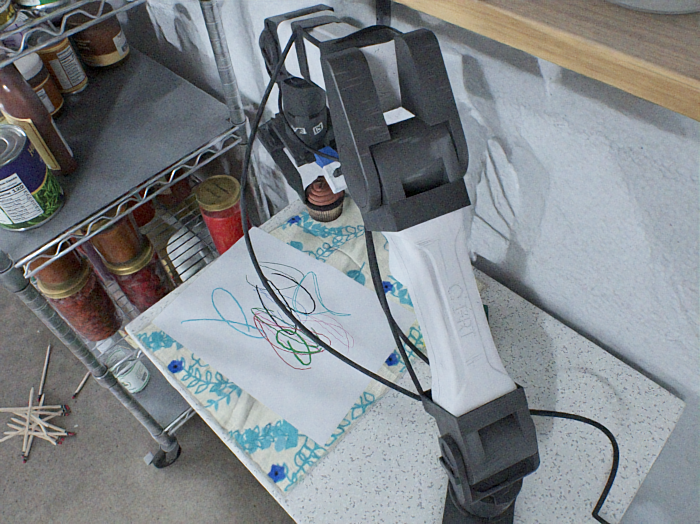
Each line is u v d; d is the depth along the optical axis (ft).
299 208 2.734
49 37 3.030
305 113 2.179
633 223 1.788
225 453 4.435
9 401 4.826
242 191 1.696
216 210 3.295
